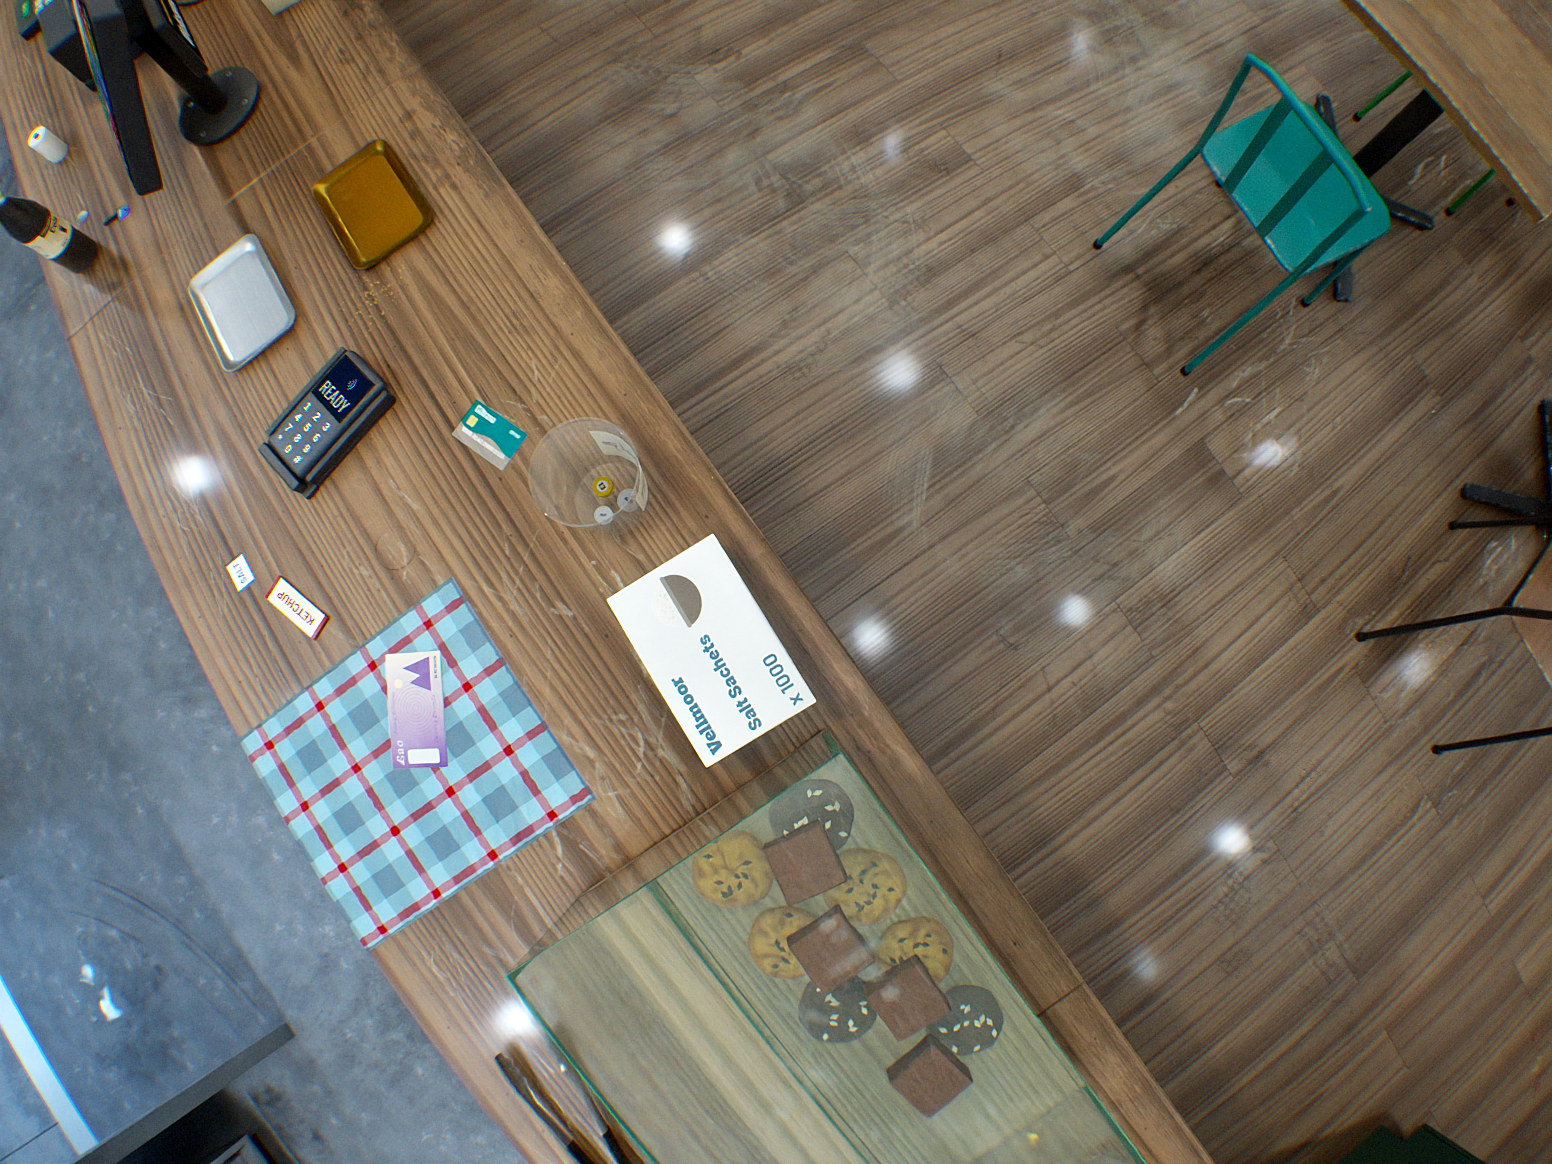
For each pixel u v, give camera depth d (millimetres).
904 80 2016
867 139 1993
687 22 2042
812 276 1946
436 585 937
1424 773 1800
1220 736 1817
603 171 1984
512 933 890
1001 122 2001
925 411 1906
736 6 2049
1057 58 2029
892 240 1958
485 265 984
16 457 1910
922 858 901
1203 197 1979
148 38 825
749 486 1887
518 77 2024
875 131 1996
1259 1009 1737
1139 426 1903
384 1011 1745
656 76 2020
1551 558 1411
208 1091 1373
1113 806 1801
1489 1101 1685
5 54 1057
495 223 991
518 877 898
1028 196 1974
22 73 1049
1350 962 1747
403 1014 1744
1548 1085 1683
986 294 1941
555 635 930
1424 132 2020
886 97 2009
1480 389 1920
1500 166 1208
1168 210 1973
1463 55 1228
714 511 946
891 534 1874
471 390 964
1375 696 1825
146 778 1806
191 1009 1736
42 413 1924
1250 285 1949
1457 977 1734
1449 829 1782
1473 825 1782
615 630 931
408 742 913
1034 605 1854
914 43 2032
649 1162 857
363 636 930
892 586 1860
